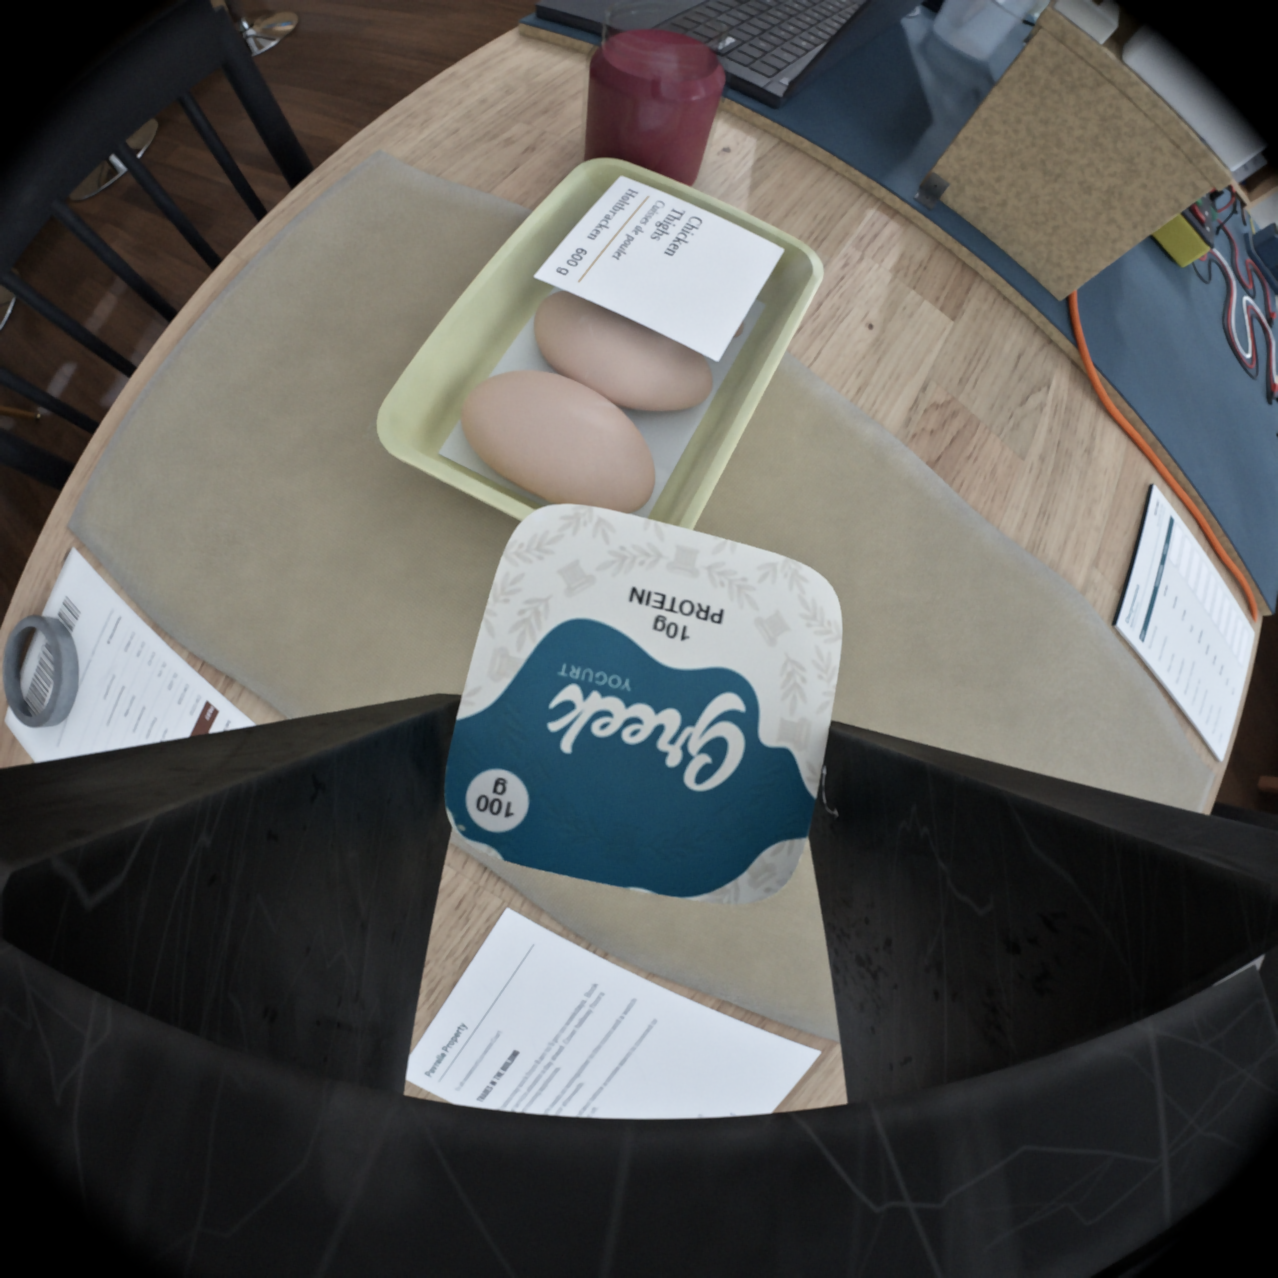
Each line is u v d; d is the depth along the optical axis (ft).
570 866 0.298
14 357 2.904
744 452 0.987
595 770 0.308
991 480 1.061
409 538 0.918
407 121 0.958
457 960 0.900
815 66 0.836
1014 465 1.072
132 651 0.851
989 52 1.166
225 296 0.887
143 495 0.855
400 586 0.911
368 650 0.896
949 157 0.914
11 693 0.769
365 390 0.920
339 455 0.910
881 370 1.043
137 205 3.099
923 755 0.234
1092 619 1.060
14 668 0.787
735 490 0.983
